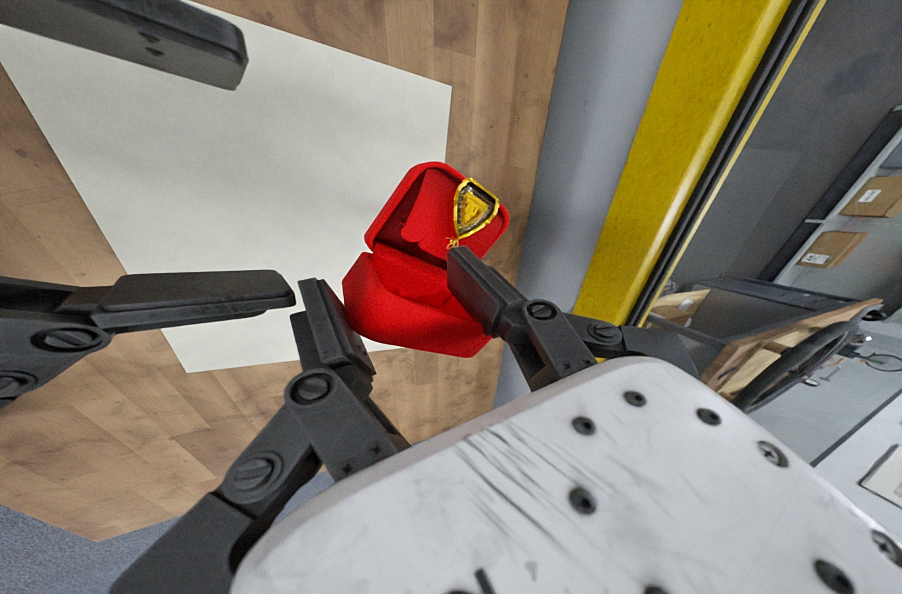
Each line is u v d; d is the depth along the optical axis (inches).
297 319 3.09
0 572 48.53
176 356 11.88
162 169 8.53
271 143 9.17
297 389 2.40
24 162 7.46
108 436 12.72
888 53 62.42
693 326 86.73
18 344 2.23
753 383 41.61
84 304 2.47
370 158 10.51
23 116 7.05
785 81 55.02
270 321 12.59
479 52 9.98
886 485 40.08
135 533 55.87
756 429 2.07
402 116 10.15
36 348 2.31
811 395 60.24
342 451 2.02
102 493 14.33
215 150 8.75
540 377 3.06
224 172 9.12
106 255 9.17
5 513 42.72
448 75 10.01
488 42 9.92
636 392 2.17
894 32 59.27
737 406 45.10
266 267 11.25
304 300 2.93
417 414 21.35
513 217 14.55
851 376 68.27
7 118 6.98
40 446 11.80
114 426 12.56
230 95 8.21
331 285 12.75
